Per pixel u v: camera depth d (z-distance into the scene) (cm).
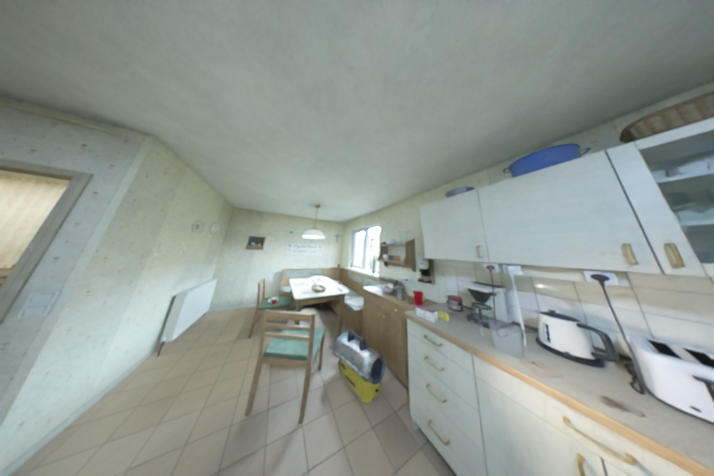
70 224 78.3
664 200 49.1
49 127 81.0
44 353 69.2
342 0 43.2
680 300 56.9
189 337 166.9
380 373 109.9
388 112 77.3
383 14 45.5
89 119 88.4
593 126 80.7
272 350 105.7
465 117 78.4
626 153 56.2
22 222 171.4
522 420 52.7
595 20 45.1
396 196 191.8
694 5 41.8
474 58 54.8
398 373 118.7
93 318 86.1
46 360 70.3
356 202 221.5
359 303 205.0
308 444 79.3
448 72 59.3
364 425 89.0
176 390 105.8
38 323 69.0
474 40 50.2
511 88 64.1
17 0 45.6
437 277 143.6
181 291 165.9
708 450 33.4
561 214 67.0
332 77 62.6
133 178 92.6
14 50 57.7
